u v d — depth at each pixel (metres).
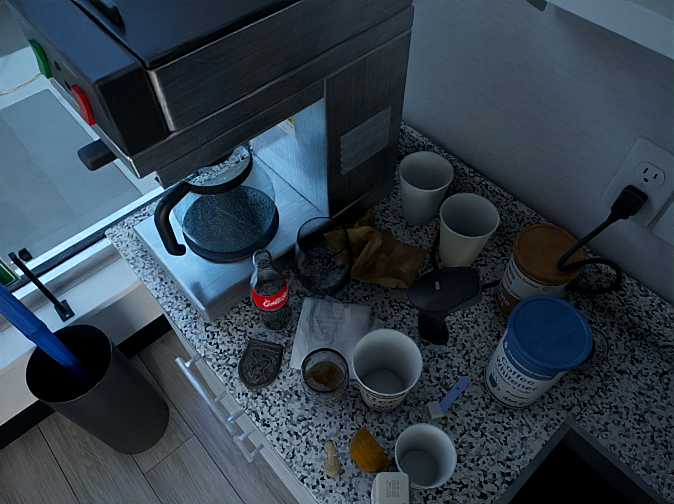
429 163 0.841
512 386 0.634
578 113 0.646
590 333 0.573
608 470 0.662
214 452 1.522
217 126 0.526
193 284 0.746
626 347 0.739
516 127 0.736
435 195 0.794
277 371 0.719
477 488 0.632
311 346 0.730
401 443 0.609
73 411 1.179
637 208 0.635
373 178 0.827
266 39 0.499
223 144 0.548
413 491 0.631
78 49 0.436
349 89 0.639
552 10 0.595
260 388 0.711
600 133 0.638
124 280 1.346
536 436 0.668
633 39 0.327
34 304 1.307
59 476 1.487
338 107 0.646
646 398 0.695
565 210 0.754
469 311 0.777
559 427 0.673
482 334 0.754
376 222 0.880
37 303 1.309
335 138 0.684
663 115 0.565
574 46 0.599
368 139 0.736
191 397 1.621
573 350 0.563
